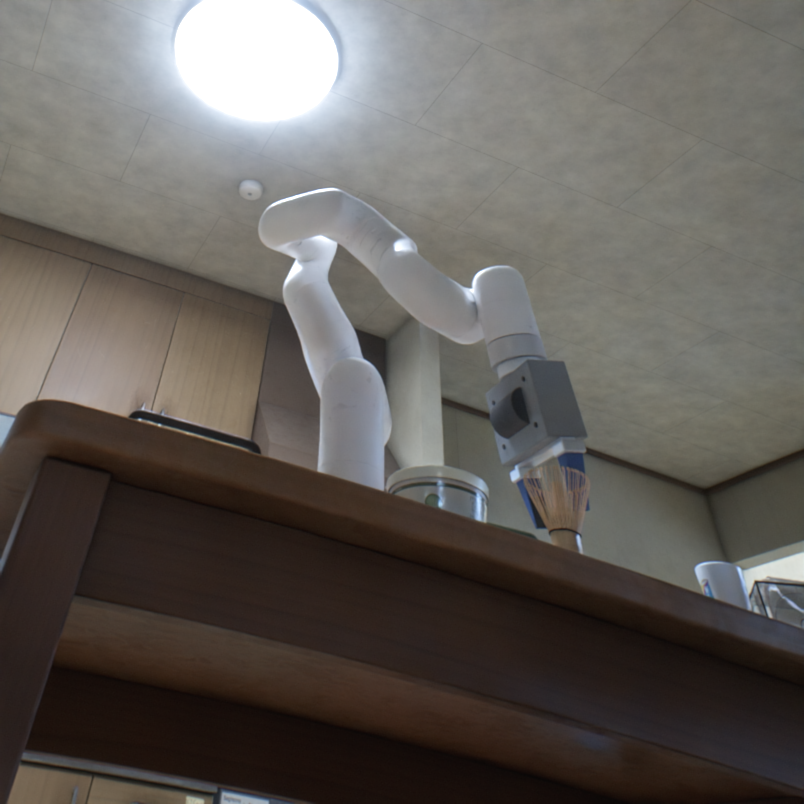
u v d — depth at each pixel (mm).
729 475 4252
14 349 2921
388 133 2763
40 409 583
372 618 627
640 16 2329
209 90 2566
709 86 2487
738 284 3155
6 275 3104
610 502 4067
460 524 660
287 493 614
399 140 2782
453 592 669
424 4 2367
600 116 2615
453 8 2368
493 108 2635
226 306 3436
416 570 667
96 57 2637
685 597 711
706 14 2305
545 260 3176
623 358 3607
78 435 576
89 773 2123
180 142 2892
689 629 704
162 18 2496
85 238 3358
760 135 2608
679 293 3235
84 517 571
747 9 2282
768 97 2496
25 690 499
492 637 659
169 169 3003
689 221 2931
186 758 1008
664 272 3152
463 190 2934
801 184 2744
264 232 1289
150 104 2769
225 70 2479
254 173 2976
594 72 2490
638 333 3460
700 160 2711
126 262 3372
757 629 723
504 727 1007
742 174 2738
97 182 3094
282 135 2819
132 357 3091
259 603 598
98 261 3318
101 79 2706
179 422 995
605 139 2685
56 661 994
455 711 983
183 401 3058
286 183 2999
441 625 647
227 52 2428
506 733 1025
